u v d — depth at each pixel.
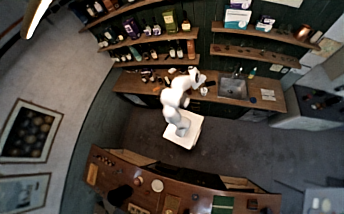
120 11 0.649
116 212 1.526
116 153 1.585
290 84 1.228
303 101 1.041
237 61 1.196
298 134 1.574
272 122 1.696
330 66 0.591
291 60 0.798
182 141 1.136
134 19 0.886
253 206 0.665
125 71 1.851
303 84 1.100
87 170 1.112
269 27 0.595
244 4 0.512
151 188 0.939
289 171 1.351
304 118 1.048
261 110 1.266
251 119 1.697
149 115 2.381
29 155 0.529
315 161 1.252
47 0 0.145
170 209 0.808
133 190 0.947
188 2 0.678
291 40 0.568
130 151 1.951
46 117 0.729
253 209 0.654
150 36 0.972
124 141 2.211
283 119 1.385
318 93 0.964
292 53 0.789
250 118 1.661
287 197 1.162
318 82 0.934
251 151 1.693
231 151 1.773
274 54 0.864
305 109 0.993
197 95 1.346
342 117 0.776
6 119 0.354
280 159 1.493
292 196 1.140
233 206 0.740
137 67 1.778
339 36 0.394
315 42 0.525
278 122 1.522
